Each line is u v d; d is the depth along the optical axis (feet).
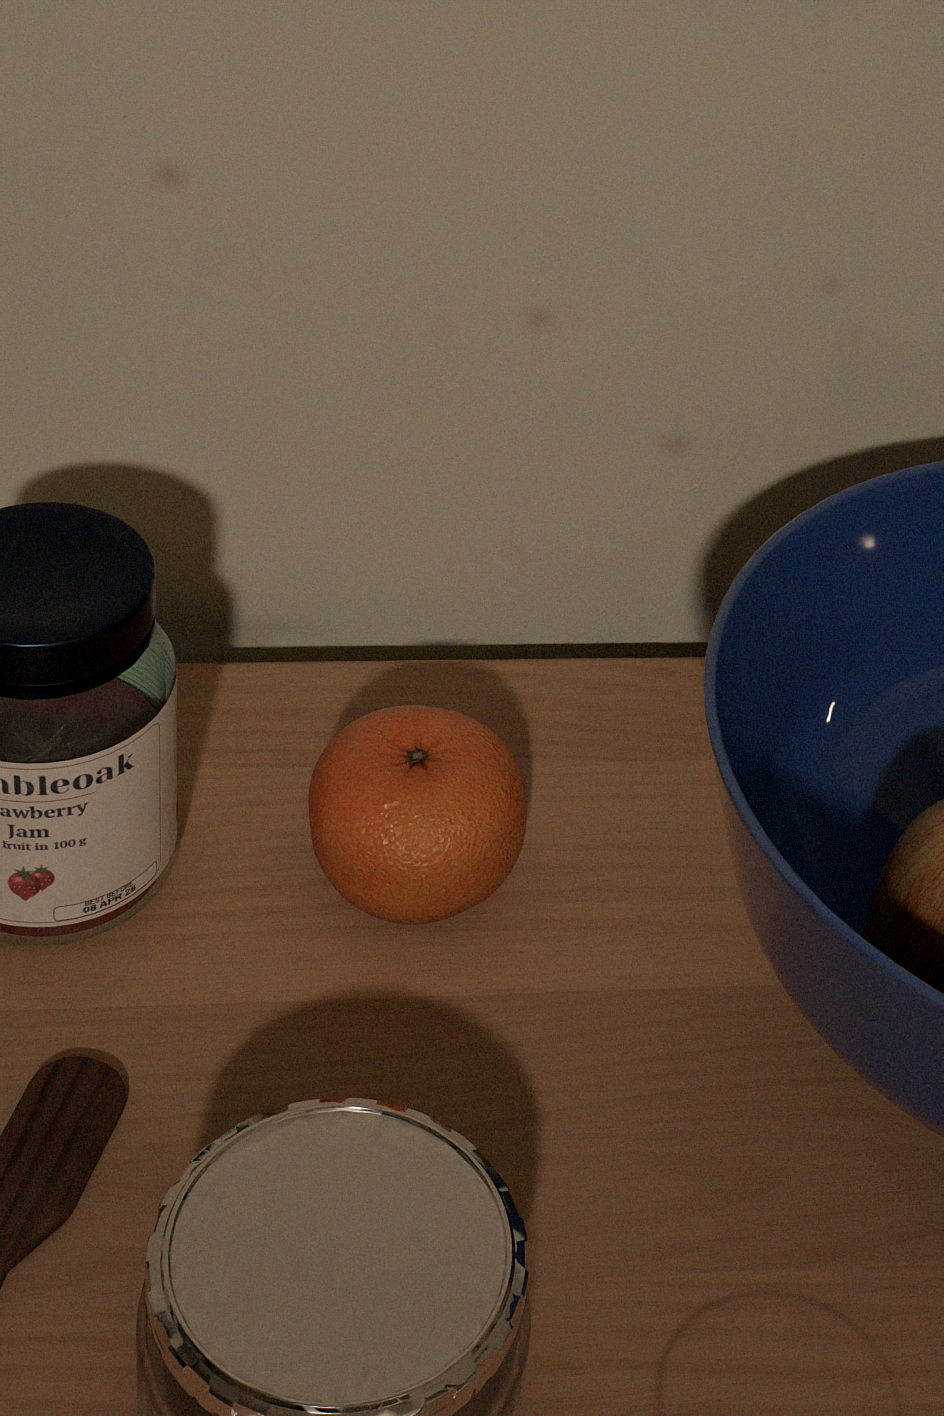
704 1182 2.013
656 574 2.617
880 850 2.298
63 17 2.158
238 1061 2.072
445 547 2.559
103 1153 1.981
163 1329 1.676
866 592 2.336
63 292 2.321
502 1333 1.696
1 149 2.225
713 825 2.365
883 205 2.382
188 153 2.252
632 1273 1.933
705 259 2.392
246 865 2.263
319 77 2.224
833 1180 2.027
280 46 2.201
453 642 2.636
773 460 2.548
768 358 2.471
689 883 2.297
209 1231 1.740
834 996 1.894
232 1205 1.760
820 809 2.274
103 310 2.338
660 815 2.370
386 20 2.200
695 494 2.560
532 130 2.284
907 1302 1.935
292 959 2.172
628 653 2.677
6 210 2.262
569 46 2.238
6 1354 1.823
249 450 2.455
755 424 2.517
